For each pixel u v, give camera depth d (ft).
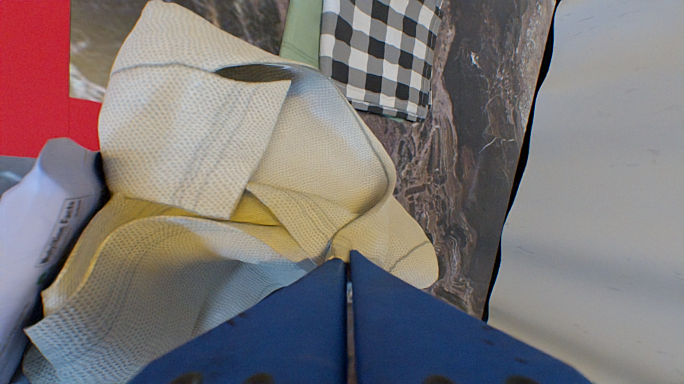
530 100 1.058
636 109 0.865
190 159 0.281
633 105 0.870
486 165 0.943
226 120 0.294
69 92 0.303
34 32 0.279
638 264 0.817
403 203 0.705
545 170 1.099
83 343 0.233
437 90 0.697
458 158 0.824
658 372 0.795
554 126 1.055
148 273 0.321
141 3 0.324
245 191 0.358
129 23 0.322
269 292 0.503
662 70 0.808
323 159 0.442
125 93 0.262
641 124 0.861
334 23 0.436
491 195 1.016
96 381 0.257
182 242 0.350
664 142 0.831
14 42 0.272
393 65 0.552
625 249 0.839
